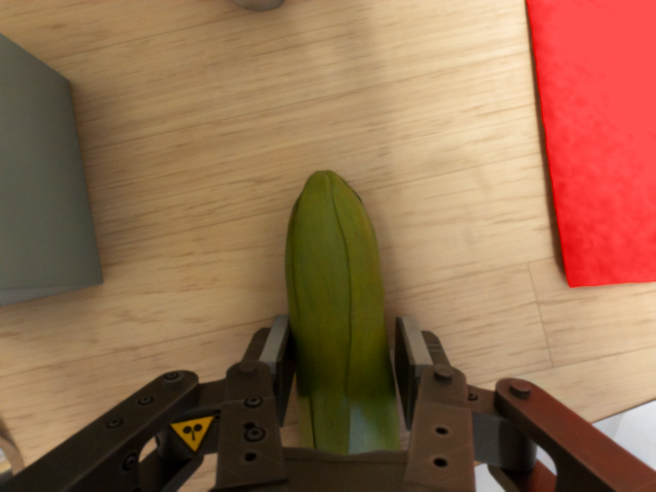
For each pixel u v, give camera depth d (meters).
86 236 0.171
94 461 0.085
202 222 0.177
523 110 0.176
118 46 0.183
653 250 0.167
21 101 0.149
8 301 0.162
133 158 0.179
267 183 0.177
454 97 0.177
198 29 0.182
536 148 0.175
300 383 0.141
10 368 0.175
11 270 0.129
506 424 0.106
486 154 0.176
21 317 0.176
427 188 0.175
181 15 0.183
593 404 0.168
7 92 0.143
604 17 0.173
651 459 0.165
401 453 0.090
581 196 0.168
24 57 0.156
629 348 0.169
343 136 0.178
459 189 0.175
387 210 0.175
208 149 0.179
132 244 0.177
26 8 0.185
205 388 0.118
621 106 0.171
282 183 0.177
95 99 0.182
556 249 0.172
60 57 0.183
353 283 0.135
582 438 0.092
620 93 0.171
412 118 0.177
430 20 0.180
